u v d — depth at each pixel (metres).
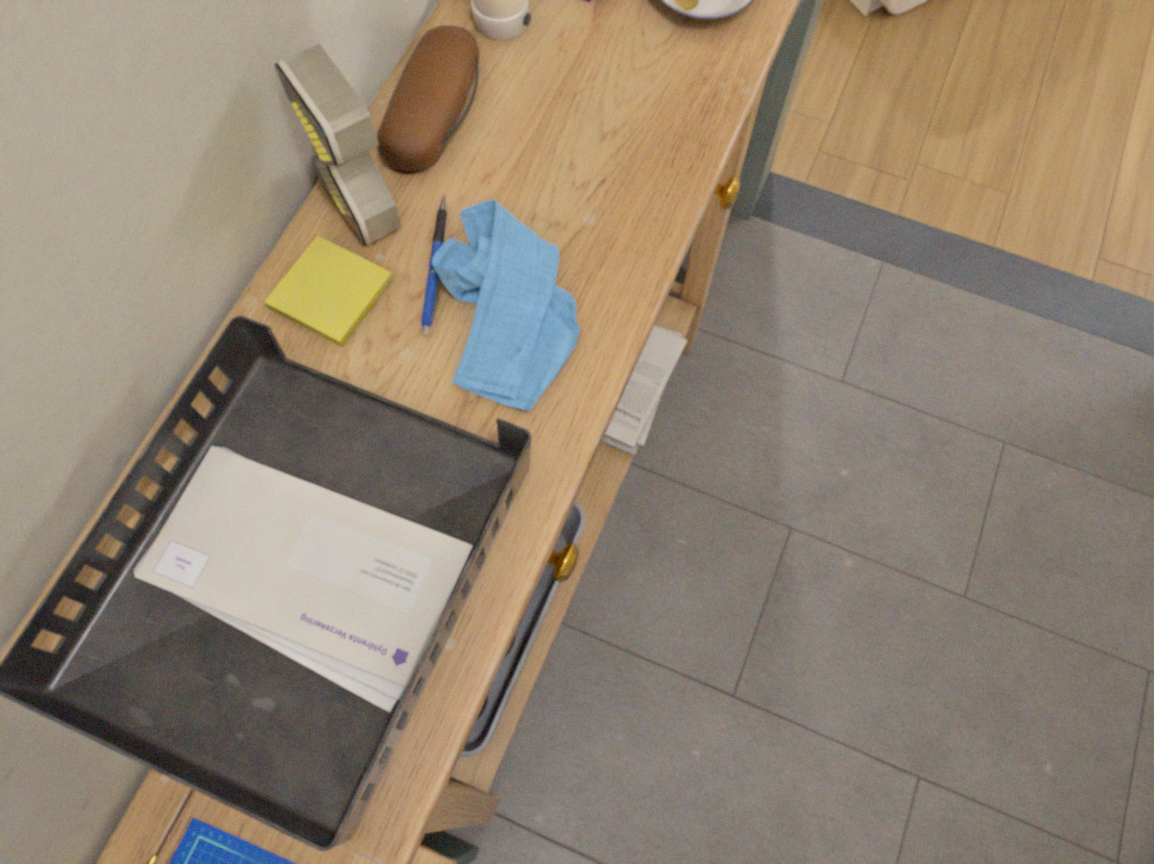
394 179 0.803
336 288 0.746
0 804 0.727
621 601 1.461
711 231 1.291
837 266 1.721
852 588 1.475
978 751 1.379
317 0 0.724
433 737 0.618
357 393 0.712
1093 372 1.639
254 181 0.735
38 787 0.769
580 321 0.749
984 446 1.579
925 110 1.875
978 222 1.766
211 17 0.617
